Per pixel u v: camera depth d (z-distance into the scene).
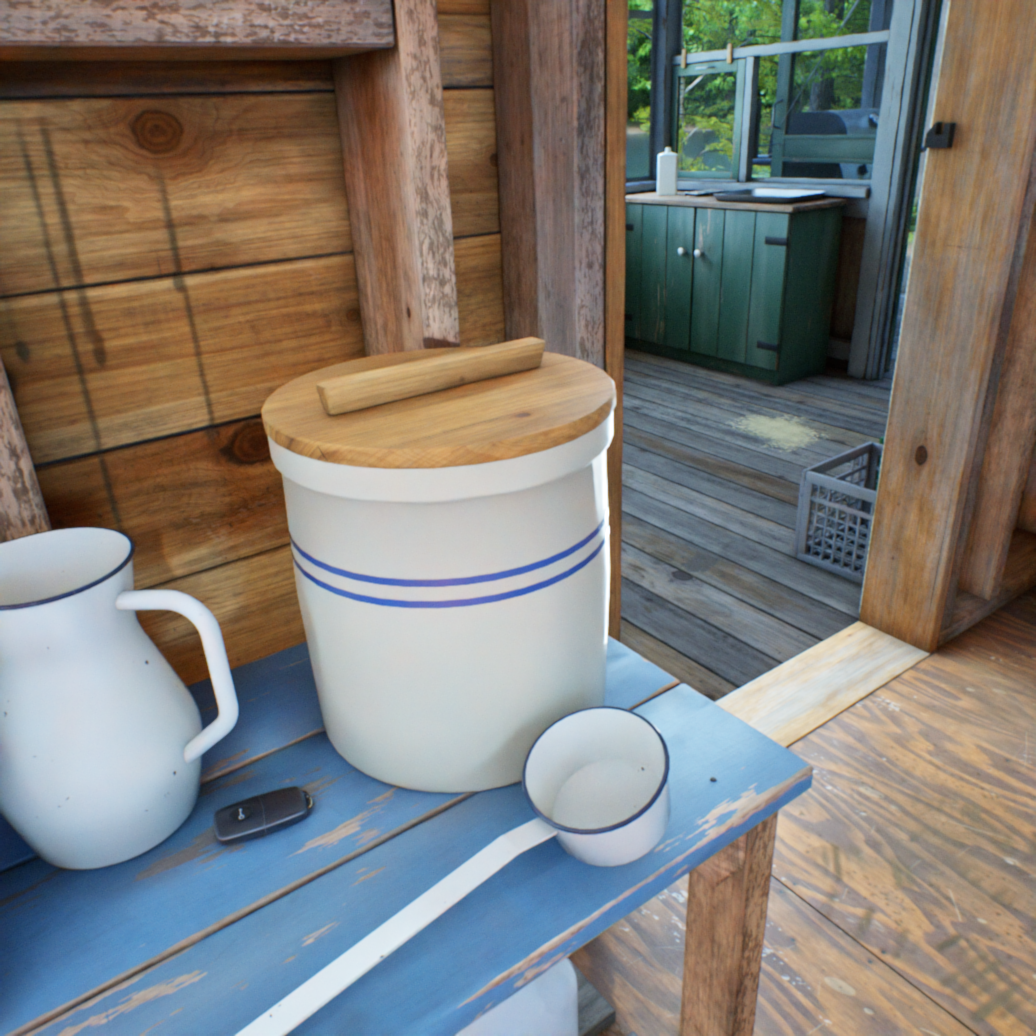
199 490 0.946
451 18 0.944
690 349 4.014
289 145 0.887
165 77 0.802
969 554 1.964
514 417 0.609
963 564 1.983
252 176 0.875
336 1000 0.531
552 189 0.962
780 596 2.105
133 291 0.843
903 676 1.791
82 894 0.615
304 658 0.877
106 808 0.601
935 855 1.363
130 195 0.816
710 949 0.798
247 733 0.772
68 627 0.567
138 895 0.612
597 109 0.913
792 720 1.673
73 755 0.588
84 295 0.819
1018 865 1.338
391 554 0.600
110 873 0.631
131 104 0.793
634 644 1.944
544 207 0.982
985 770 1.530
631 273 4.192
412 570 0.602
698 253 3.772
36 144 0.760
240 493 0.975
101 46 0.648
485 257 1.065
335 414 0.629
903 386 1.731
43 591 0.650
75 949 0.573
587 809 0.651
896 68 3.250
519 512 0.599
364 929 0.578
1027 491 2.233
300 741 0.763
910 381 1.716
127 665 0.612
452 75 0.966
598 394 0.650
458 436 0.577
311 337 0.966
